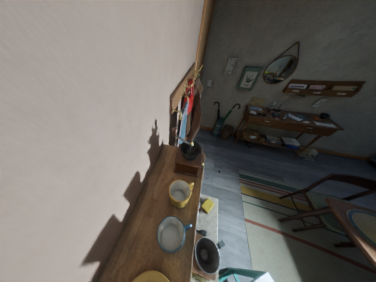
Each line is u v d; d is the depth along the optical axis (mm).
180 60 657
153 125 485
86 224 251
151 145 516
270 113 2222
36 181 154
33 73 131
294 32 1699
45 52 137
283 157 2553
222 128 2945
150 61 348
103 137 237
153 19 320
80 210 227
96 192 255
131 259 375
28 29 126
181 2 488
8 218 143
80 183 212
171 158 644
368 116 2142
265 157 2528
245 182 2104
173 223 421
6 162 129
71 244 230
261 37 1781
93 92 196
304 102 2172
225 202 1858
